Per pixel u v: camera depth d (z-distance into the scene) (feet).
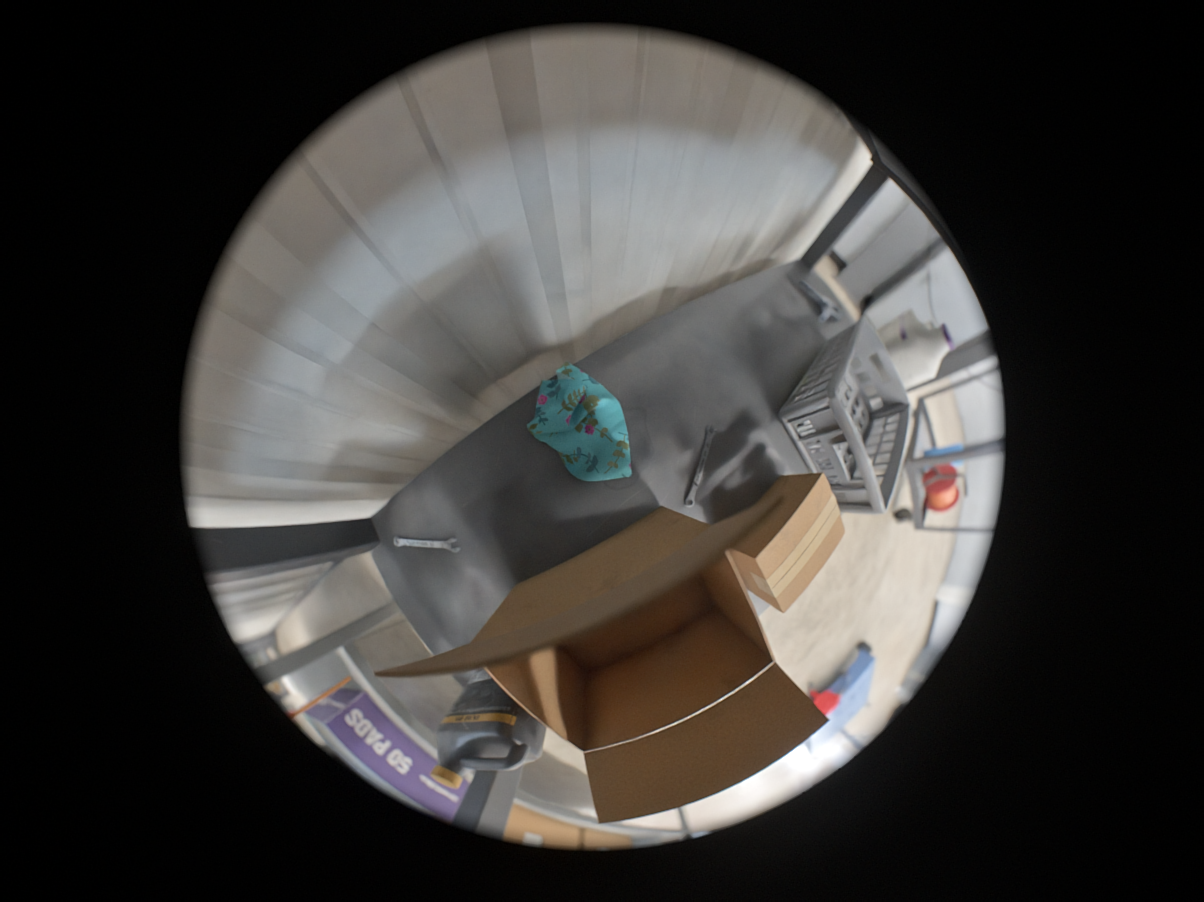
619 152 0.480
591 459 1.306
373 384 0.766
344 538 0.921
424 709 1.451
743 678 0.537
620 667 1.012
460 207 0.452
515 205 0.560
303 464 0.689
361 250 0.348
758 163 0.584
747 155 0.529
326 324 0.398
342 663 0.719
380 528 1.246
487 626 0.717
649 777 0.256
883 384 1.052
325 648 0.601
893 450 0.862
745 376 1.420
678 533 0.783
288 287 0.206
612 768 0.336
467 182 0.387
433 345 0.918
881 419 1.160
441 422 1.498
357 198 0.207
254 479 0.358
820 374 1.140
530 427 1.260
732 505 1.274
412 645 1.729
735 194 0.853
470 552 1.236
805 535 0.855
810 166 0.530
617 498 1.294
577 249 0.857
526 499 1.296
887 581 1.638
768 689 0.423
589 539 1.255
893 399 0.994
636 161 0.539
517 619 0.700
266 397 0.332
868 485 0.783
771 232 1.434
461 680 1.029
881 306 1.872
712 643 0.859
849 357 0.863
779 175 0.677
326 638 0.681
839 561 1.852
